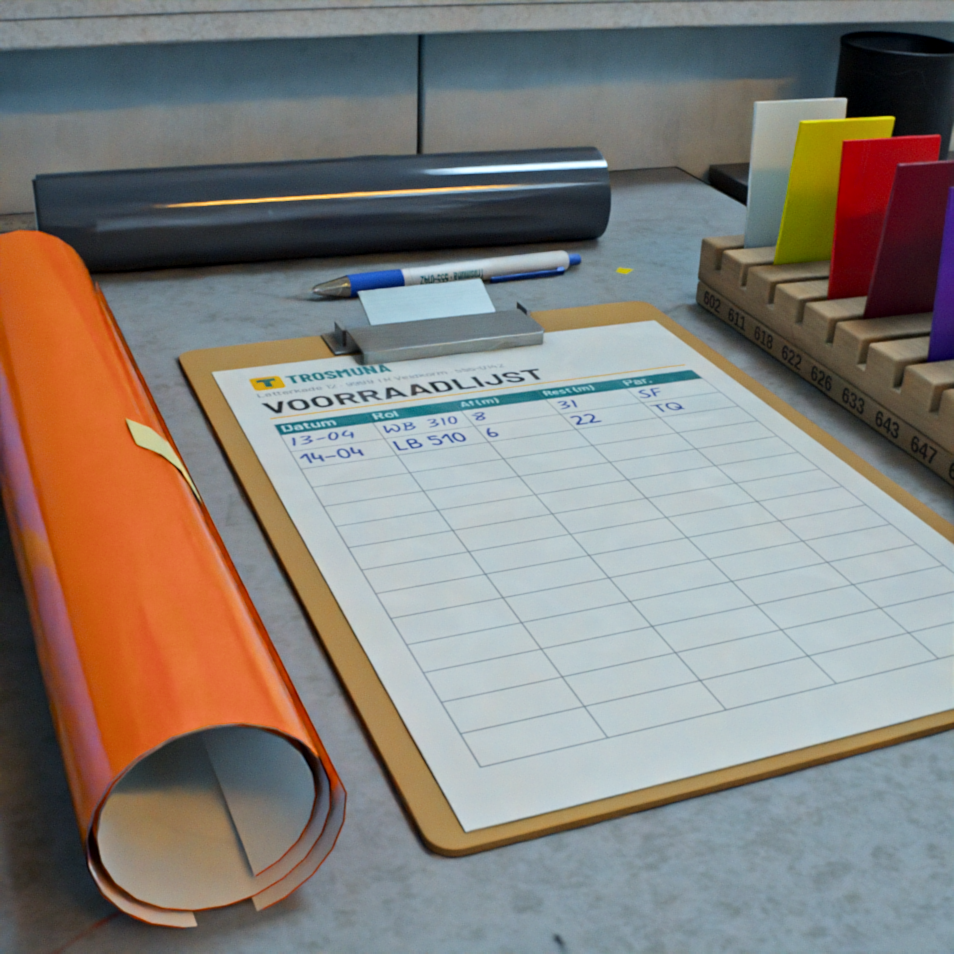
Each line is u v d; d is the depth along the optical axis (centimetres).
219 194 68.4
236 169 69.4
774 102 64.0
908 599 44.1
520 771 36.0
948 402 51.5
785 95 93.3
